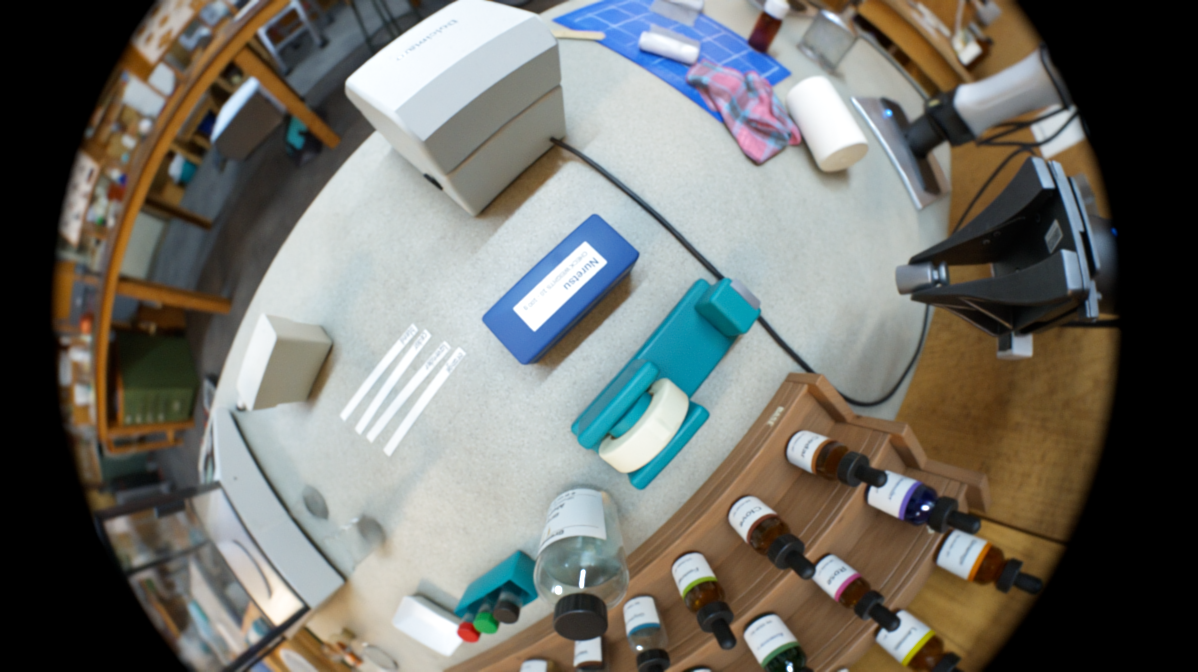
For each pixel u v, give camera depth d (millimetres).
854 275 267
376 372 255
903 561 95
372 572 225
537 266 216
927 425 194
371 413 250
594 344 259
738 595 157
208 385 926
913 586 81
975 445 119
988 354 146
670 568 205
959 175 274
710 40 309
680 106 292
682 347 241
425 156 169
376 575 225
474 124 178
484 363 257
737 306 206
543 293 213
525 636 205
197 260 1085
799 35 327
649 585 202
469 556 233
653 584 202
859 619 88
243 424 244
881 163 290
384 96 138
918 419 212
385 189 280
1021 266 55
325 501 236
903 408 244
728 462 236
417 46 145
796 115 265
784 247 270
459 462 246
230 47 309
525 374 256
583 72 298
